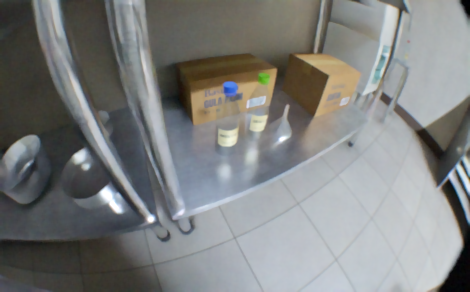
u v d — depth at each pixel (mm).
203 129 635
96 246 468
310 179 690
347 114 704
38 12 83
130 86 177
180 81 666
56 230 312
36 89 523
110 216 377
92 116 180
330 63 664
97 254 445
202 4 616
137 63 160
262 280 400
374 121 1004
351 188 618
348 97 710
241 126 644
